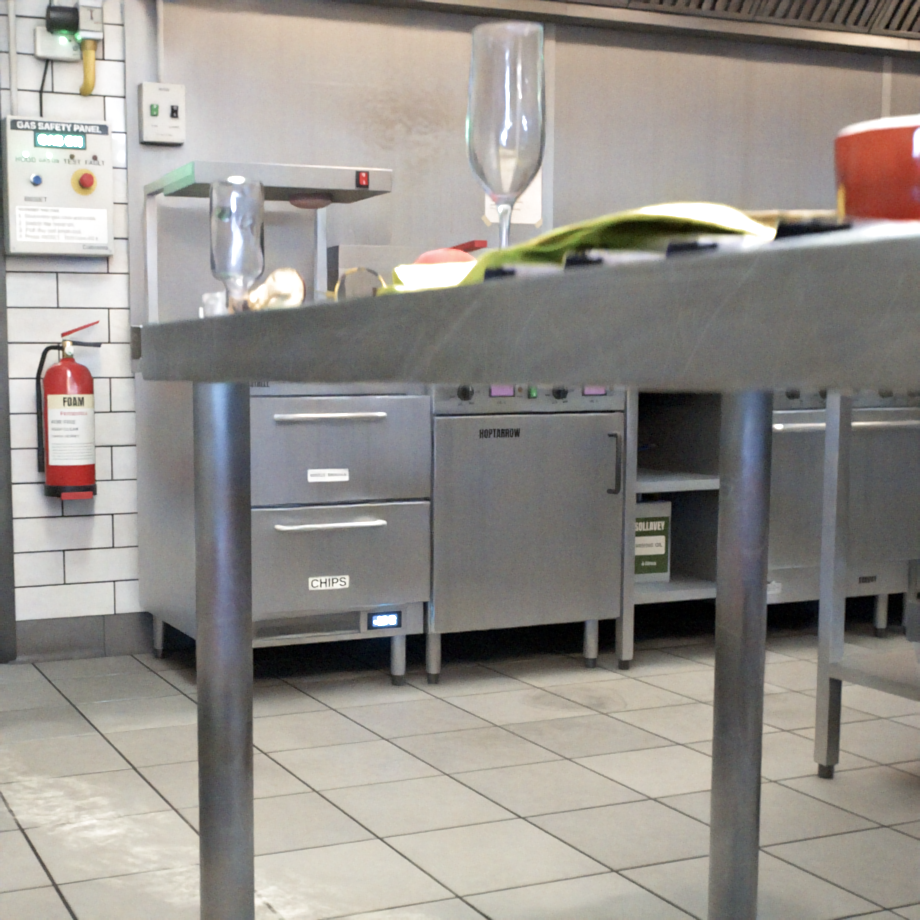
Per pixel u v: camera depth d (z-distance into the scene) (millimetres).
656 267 455
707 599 4073
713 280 429
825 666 2785
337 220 4212
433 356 607
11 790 2774
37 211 3795
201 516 1032
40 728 3252
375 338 662
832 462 2741
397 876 2286
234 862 1055
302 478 3407
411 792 2740
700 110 4658
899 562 4213
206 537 1030
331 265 4100
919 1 4718
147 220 3866
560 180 4485
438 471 3549
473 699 3509
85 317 3966
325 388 3455
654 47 4567
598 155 4528
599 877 2275
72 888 2243
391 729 3221
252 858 1069
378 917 2116
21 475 3943
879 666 2740
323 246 4069
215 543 1028
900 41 4821
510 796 2710
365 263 4080
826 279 384
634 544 3800
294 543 3416
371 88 4210
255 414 3345
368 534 3489
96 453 4017
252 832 1067
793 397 3930
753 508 1206
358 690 3615
